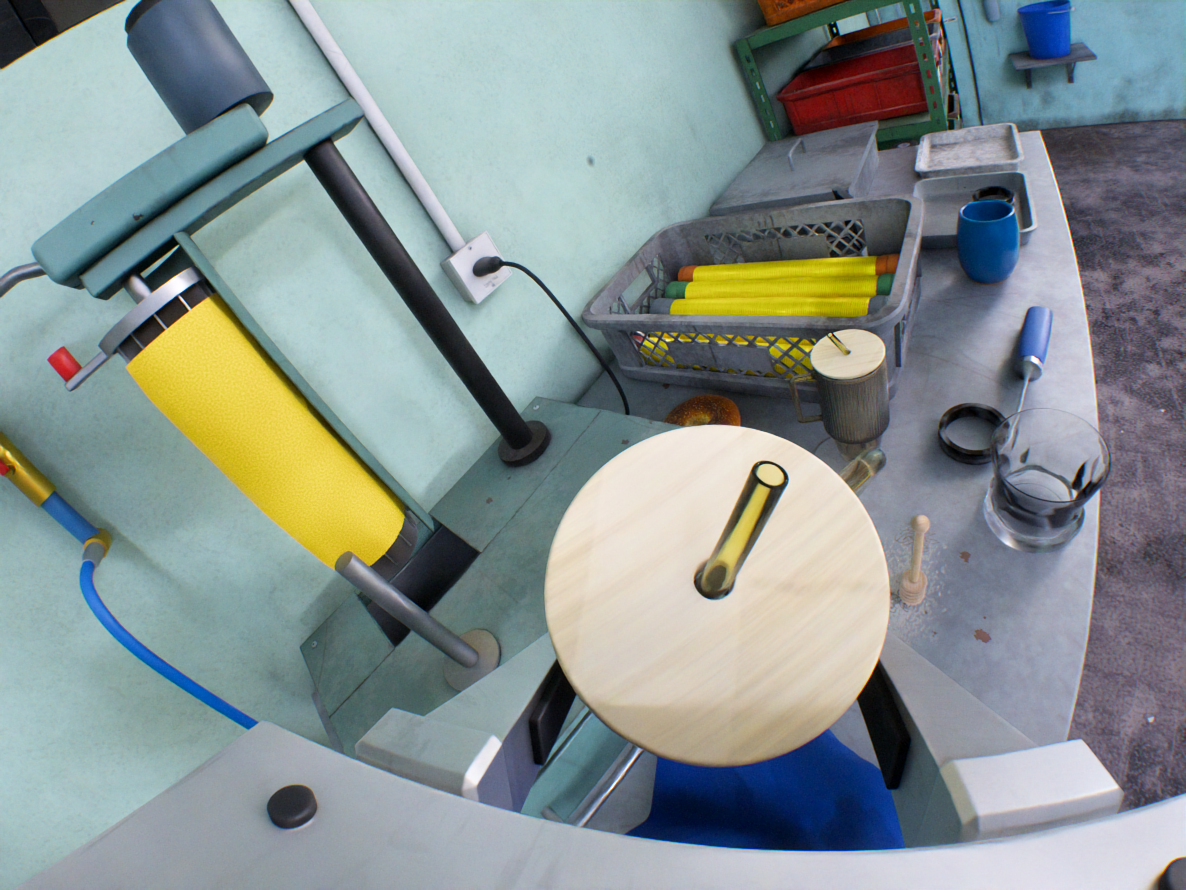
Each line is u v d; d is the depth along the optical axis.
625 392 0.713
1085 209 1.203
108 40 0.354
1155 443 0.624
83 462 0.389
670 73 0.888
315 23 0.465
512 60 0.656
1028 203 0.460
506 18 0.642
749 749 0.059
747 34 1.099
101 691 0.389
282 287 0.504
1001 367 0.370
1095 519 0.222
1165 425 0.623
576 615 0.083
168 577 0.443
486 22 0.623
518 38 0.659
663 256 0.803
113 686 0.398
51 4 2.377
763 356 0.505
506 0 0.639
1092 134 1.419
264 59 0.457
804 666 0.064
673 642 0.074
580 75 0.739
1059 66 1.436
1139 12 0.953
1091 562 0.207
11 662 0.330
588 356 0.797
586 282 0.781
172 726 0.437
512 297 0.694
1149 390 0.700
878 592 0.066
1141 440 0.657
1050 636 0.198
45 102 0.329
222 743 0.474
